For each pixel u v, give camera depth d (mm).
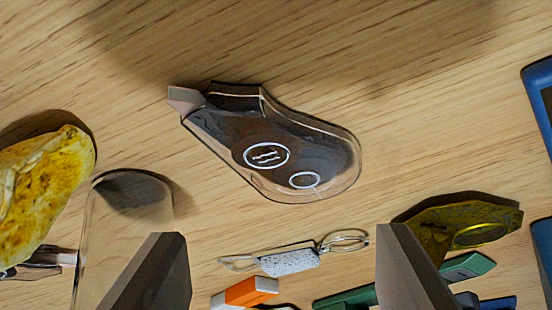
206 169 225
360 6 150
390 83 182
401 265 103
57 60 160
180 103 168
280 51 164
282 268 311
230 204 257
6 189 158
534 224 306
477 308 351
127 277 103
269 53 164
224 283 368
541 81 174
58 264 284
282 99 186
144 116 189
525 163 243
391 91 186
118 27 150
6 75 164
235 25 153
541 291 456
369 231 302
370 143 217
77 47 156
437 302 88
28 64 161
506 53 173
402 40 164
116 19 148
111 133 196
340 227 294
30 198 192
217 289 379
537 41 169
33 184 190
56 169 195
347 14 152
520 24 161
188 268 129
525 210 292
